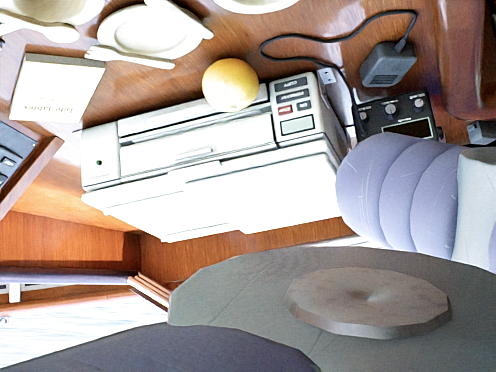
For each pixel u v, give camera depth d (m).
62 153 1.175
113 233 1.663
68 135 1.107
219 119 1.005
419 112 1.025
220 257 1.648
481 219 0.084
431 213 0.092
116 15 0.776
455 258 0.090
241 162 0.964
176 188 1.024
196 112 0.992
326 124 0.972
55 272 1.466
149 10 0.775
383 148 0.104
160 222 1.189
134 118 1.038
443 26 0.850
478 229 0.084
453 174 0.091
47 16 0.738
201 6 0.800
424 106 1.016
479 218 0.084
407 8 0.853
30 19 0.728
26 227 1.456
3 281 1.365
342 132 1.161
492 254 0.079
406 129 1.023
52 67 0.867
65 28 0.747
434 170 0.094
